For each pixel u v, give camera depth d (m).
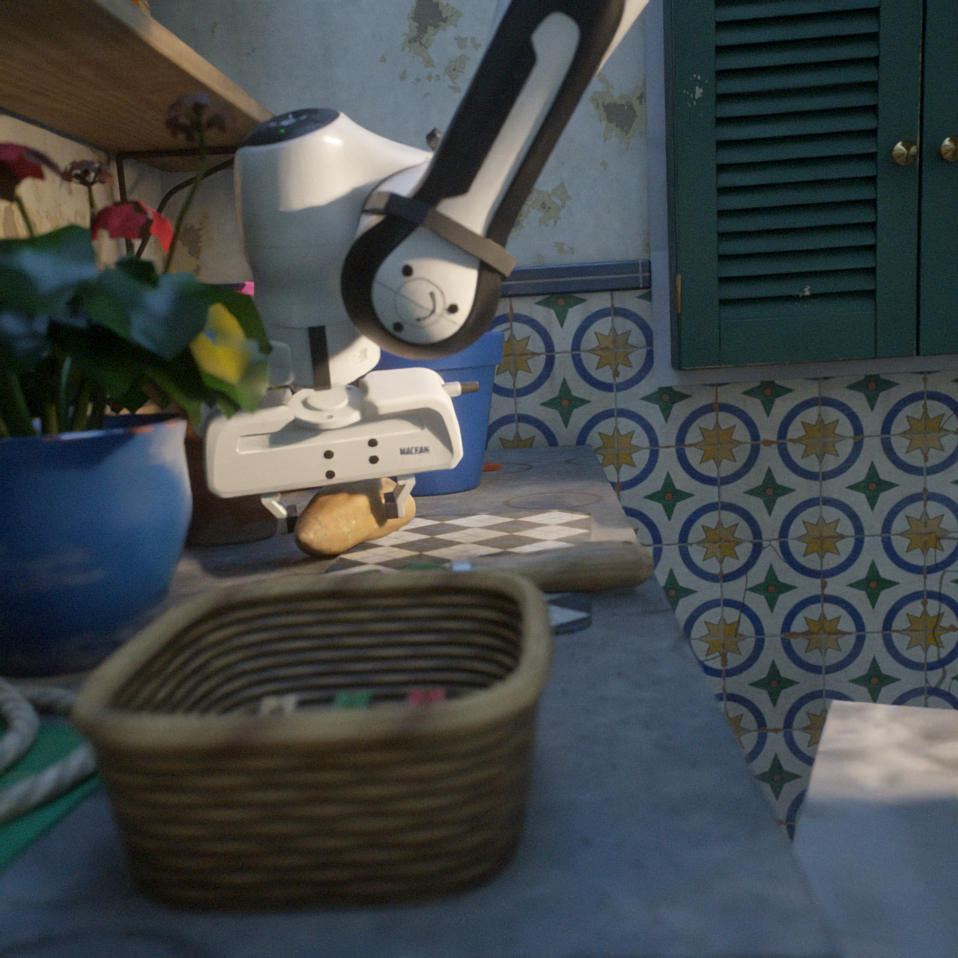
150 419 0.735
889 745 0.784
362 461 0.901
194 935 0.367
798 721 1.674
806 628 1.653
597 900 0.372
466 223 0.693
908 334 1.495
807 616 1.650
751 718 1.677
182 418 0.686
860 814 0.684
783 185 1.489
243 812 0.363
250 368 0.626
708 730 0.512
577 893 0.377
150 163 1.489
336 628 0.545
